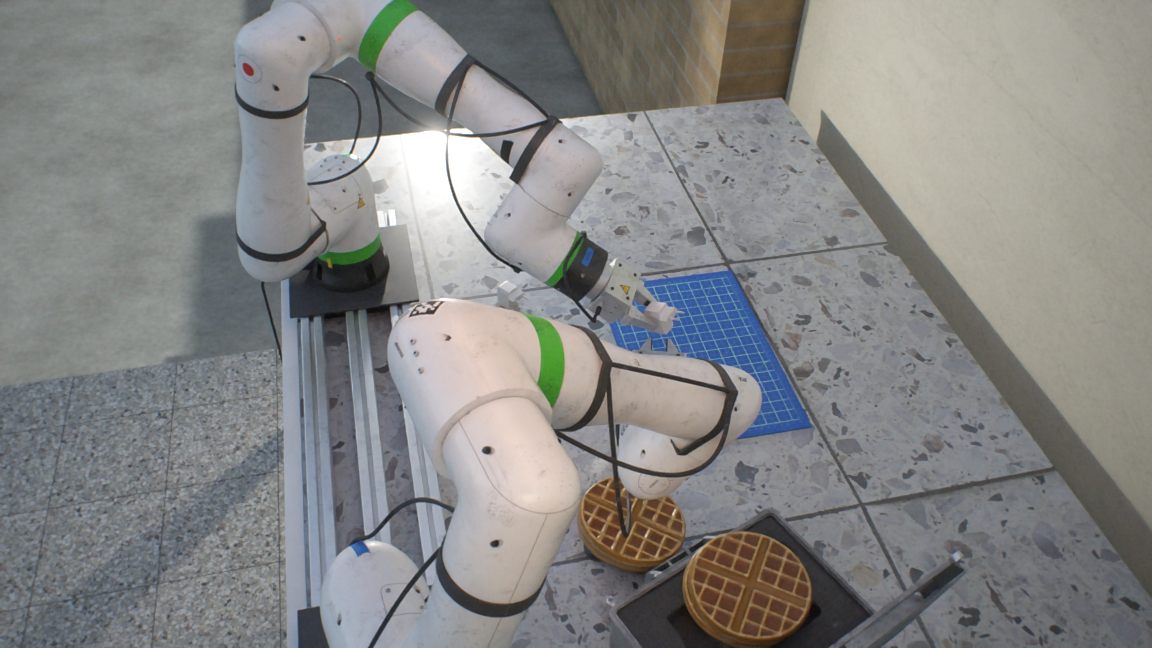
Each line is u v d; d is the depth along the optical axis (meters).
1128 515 1.684
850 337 1.915
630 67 3.588
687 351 1.867
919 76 2.124
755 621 1.316
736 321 1.934
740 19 2.598
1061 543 1.577
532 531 0.814
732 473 1.657
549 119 1.464
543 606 1.460
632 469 1.016
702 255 2.087
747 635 1.299
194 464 2.676
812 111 2.656
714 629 1.317
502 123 1.462
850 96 2.437
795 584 1.358
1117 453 1.689
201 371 2.932
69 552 2.459
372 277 1.907
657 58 3.248
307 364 1.754
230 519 2.549
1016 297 1.902
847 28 2.404
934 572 1.149
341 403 1.742
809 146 2.418
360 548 1.180
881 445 1.715
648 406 1.114
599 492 1.544
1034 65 1.757
